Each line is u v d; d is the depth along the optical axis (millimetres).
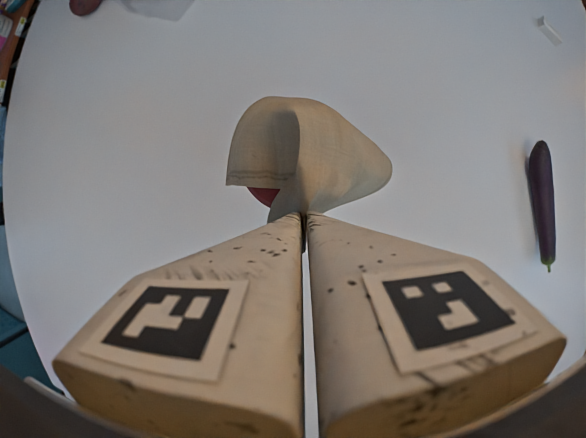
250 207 332
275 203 113
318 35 301
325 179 102
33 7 422
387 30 295
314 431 375
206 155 327
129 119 325
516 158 305
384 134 314
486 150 307
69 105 326
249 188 120
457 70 296
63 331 384
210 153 326
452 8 281
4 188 355
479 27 281
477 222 320
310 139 95
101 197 341
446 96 302
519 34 274
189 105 320
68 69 318
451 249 326
